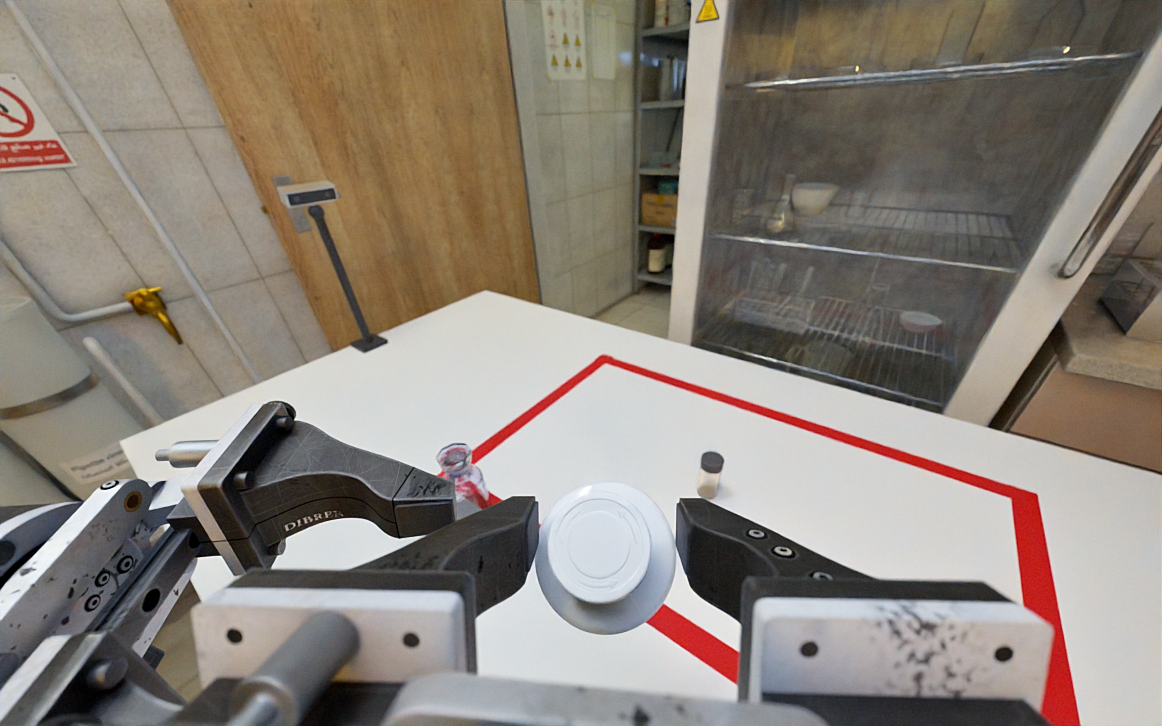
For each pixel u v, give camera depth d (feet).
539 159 6.105
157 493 0.439
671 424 2.123
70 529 0.330
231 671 0.213
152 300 3.204
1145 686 1.107
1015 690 0.199
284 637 0.209
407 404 2.377
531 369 2.651
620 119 7.854
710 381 2.445
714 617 1.305
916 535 1.521
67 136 2.943
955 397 2.258
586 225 8.011
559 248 7.581
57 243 3.051
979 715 0.191
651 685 1.157
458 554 0.327
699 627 1.281
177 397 3.871
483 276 5.760
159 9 3.097
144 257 3.426
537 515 0.446
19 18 2.521
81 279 3.193
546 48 5.996
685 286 2.947
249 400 2.483
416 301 5.064
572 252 7.920
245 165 3.486
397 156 4.358
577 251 8.034
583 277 8.454
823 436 1.997
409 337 3.130
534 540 0.428
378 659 0.209
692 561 0.384
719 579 0.359
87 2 2.842
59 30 2.789
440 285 5.260
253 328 4.184
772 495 1.706
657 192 9.132
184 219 3.546
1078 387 1.936
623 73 7.520
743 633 0.229
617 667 1.198
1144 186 1.553
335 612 0.205
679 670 1.185
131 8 2.995
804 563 0.302
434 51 4.321
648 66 8.045
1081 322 2.037
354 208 4.187
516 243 6.050
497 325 3.246
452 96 4.620
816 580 0.227
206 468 0.400
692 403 2.268
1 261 2.883
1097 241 1.582
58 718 0.205
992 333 2.031
